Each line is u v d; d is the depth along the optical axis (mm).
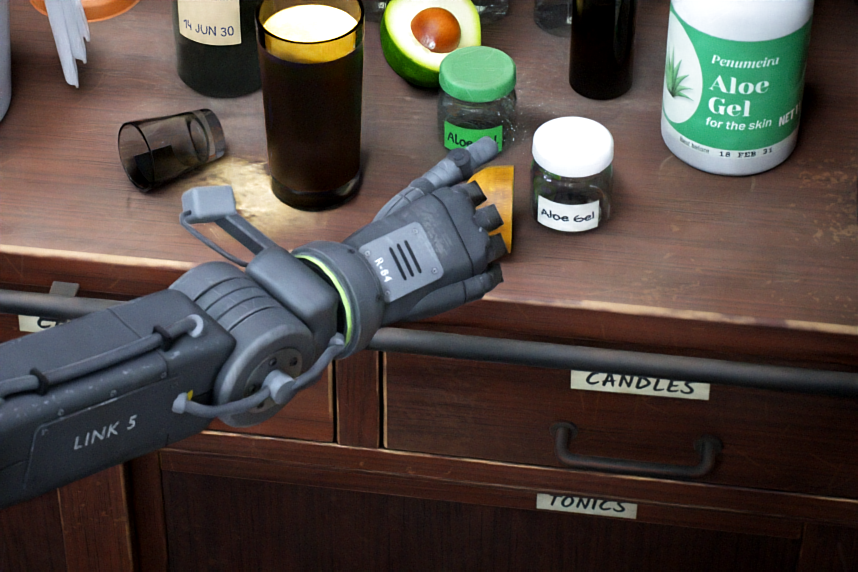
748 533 1698
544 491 1666
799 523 1683
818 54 1730
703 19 1554
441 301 1345
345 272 1302
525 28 1764
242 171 1638
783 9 1543
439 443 1654
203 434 1689
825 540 1688
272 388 1256
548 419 1623
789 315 1511
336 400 1649
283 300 1284
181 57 1701
